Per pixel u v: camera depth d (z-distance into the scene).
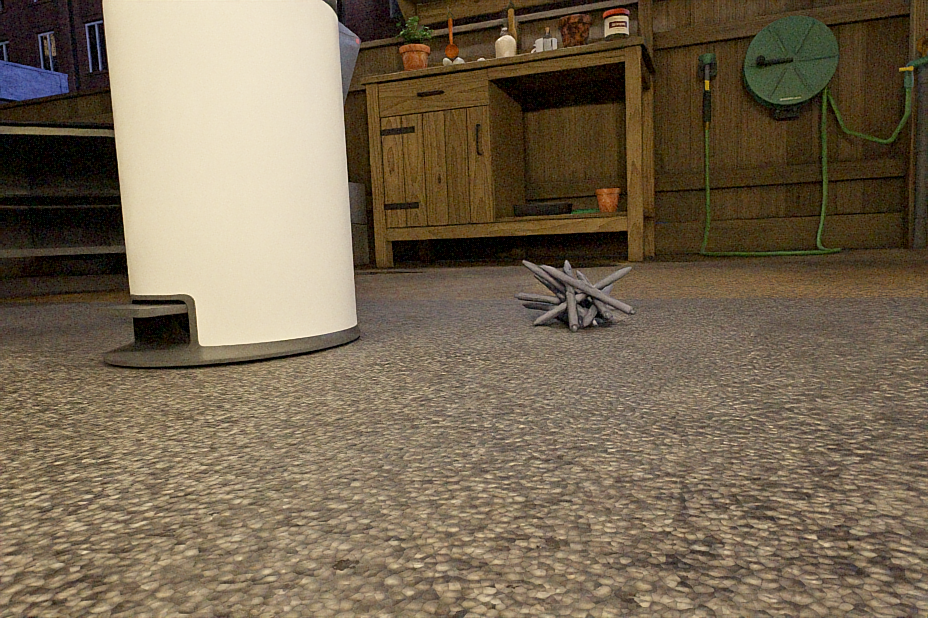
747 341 0.672
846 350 0.603
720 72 2.947
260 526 0.277
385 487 0.315
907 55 2.690
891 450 0.336
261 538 0.265
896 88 2.715
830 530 0.251
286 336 0.700
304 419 0.444
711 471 0.317
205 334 0.677
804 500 0.280
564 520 0.270
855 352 0.592
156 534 0.273
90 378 0.622
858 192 2.809
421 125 2.844
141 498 0.314
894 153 2.744
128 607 0.218
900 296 1.011
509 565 0.235
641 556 0.237
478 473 0.328
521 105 3.167
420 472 0.333
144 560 0.251
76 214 2.114
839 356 0.577
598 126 3.168
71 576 0.240
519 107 3.136
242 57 0.662
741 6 2.886
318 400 0.496
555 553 0.242
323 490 0.314
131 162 0.685
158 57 0.654
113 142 1.845
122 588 0.230
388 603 0.214
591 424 0.404
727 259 2.407
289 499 0.305
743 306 0.969
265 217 0.682
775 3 2.839
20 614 0.216
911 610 0.198
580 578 0.224
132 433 0.427
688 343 0.675
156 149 0.666
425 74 2.791
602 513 0.275
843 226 2.838
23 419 0.476
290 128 0.693
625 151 3.137
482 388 0.513
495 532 0.262
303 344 0.704
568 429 0.396
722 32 2.889
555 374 0.553
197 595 0.224
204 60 0.652
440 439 0.386
